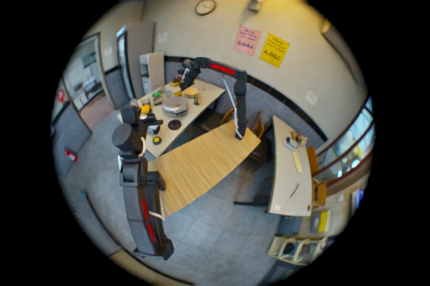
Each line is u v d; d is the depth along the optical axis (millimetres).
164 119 639
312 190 485
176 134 583
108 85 899
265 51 633
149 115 254
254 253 413
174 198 337
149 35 712
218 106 1466
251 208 931
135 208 107
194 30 694
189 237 577
